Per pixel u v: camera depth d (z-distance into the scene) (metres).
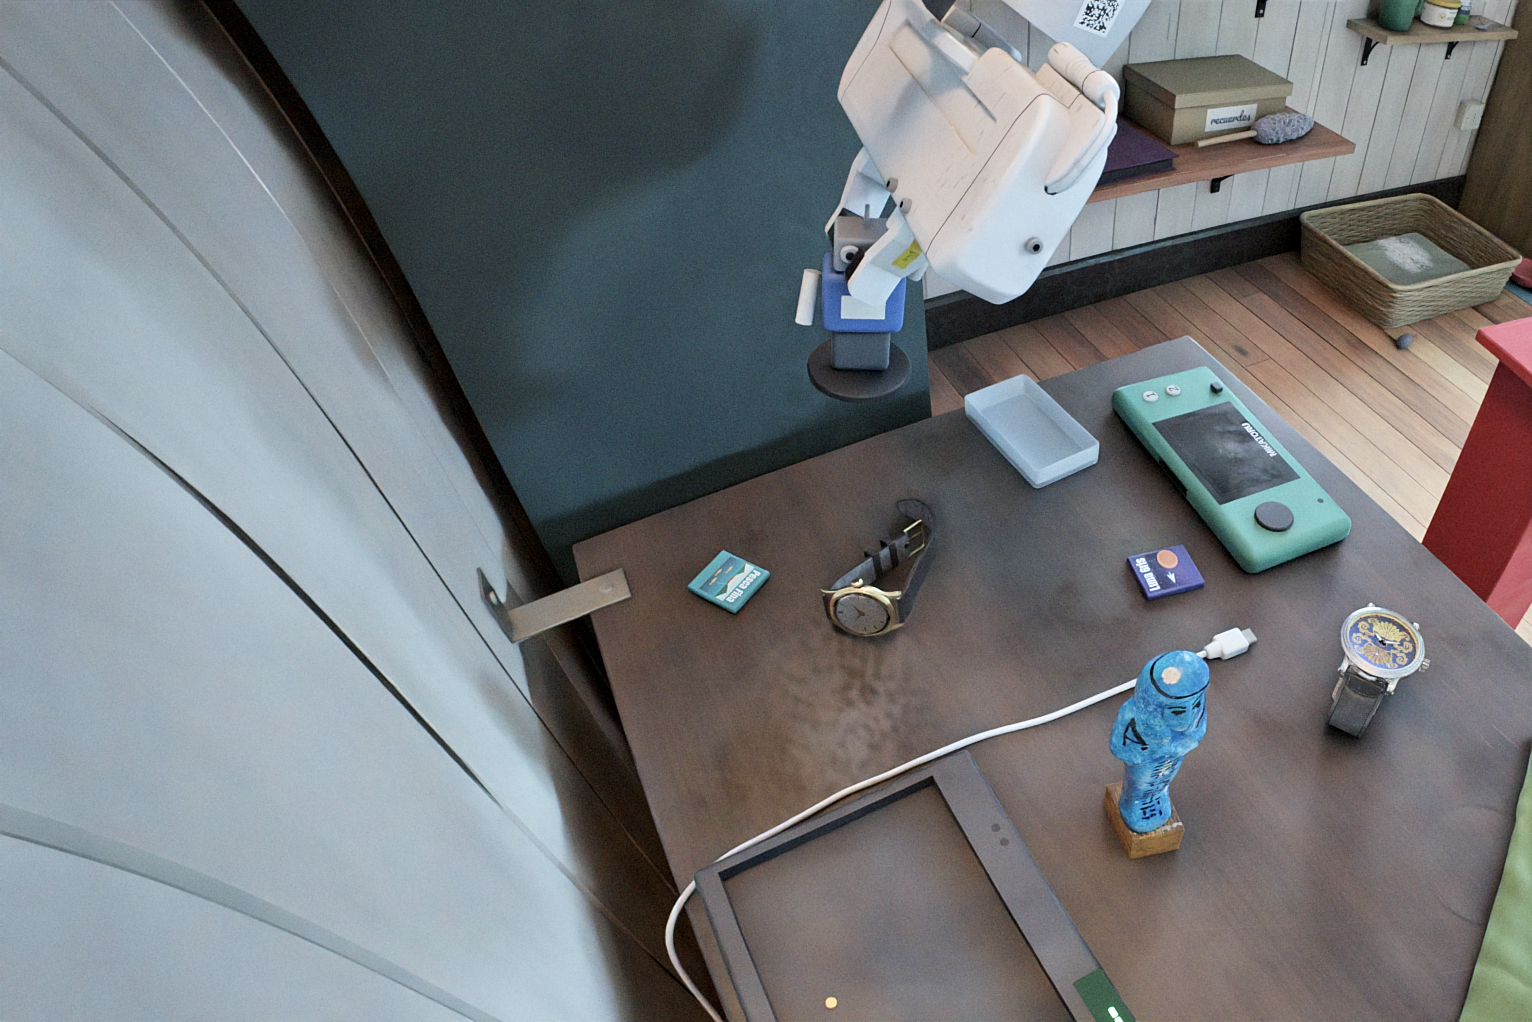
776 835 0.378
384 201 0.383
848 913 0.365
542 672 0.501
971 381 1.801
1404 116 2.230
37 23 0.236
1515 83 2.269
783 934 0.354
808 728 0.438
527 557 0.598
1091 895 0.394
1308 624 0.515
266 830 0.173
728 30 0.427
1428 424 1.848
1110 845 0.412
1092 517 0.558
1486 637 0.520
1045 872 0.400
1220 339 1.985
